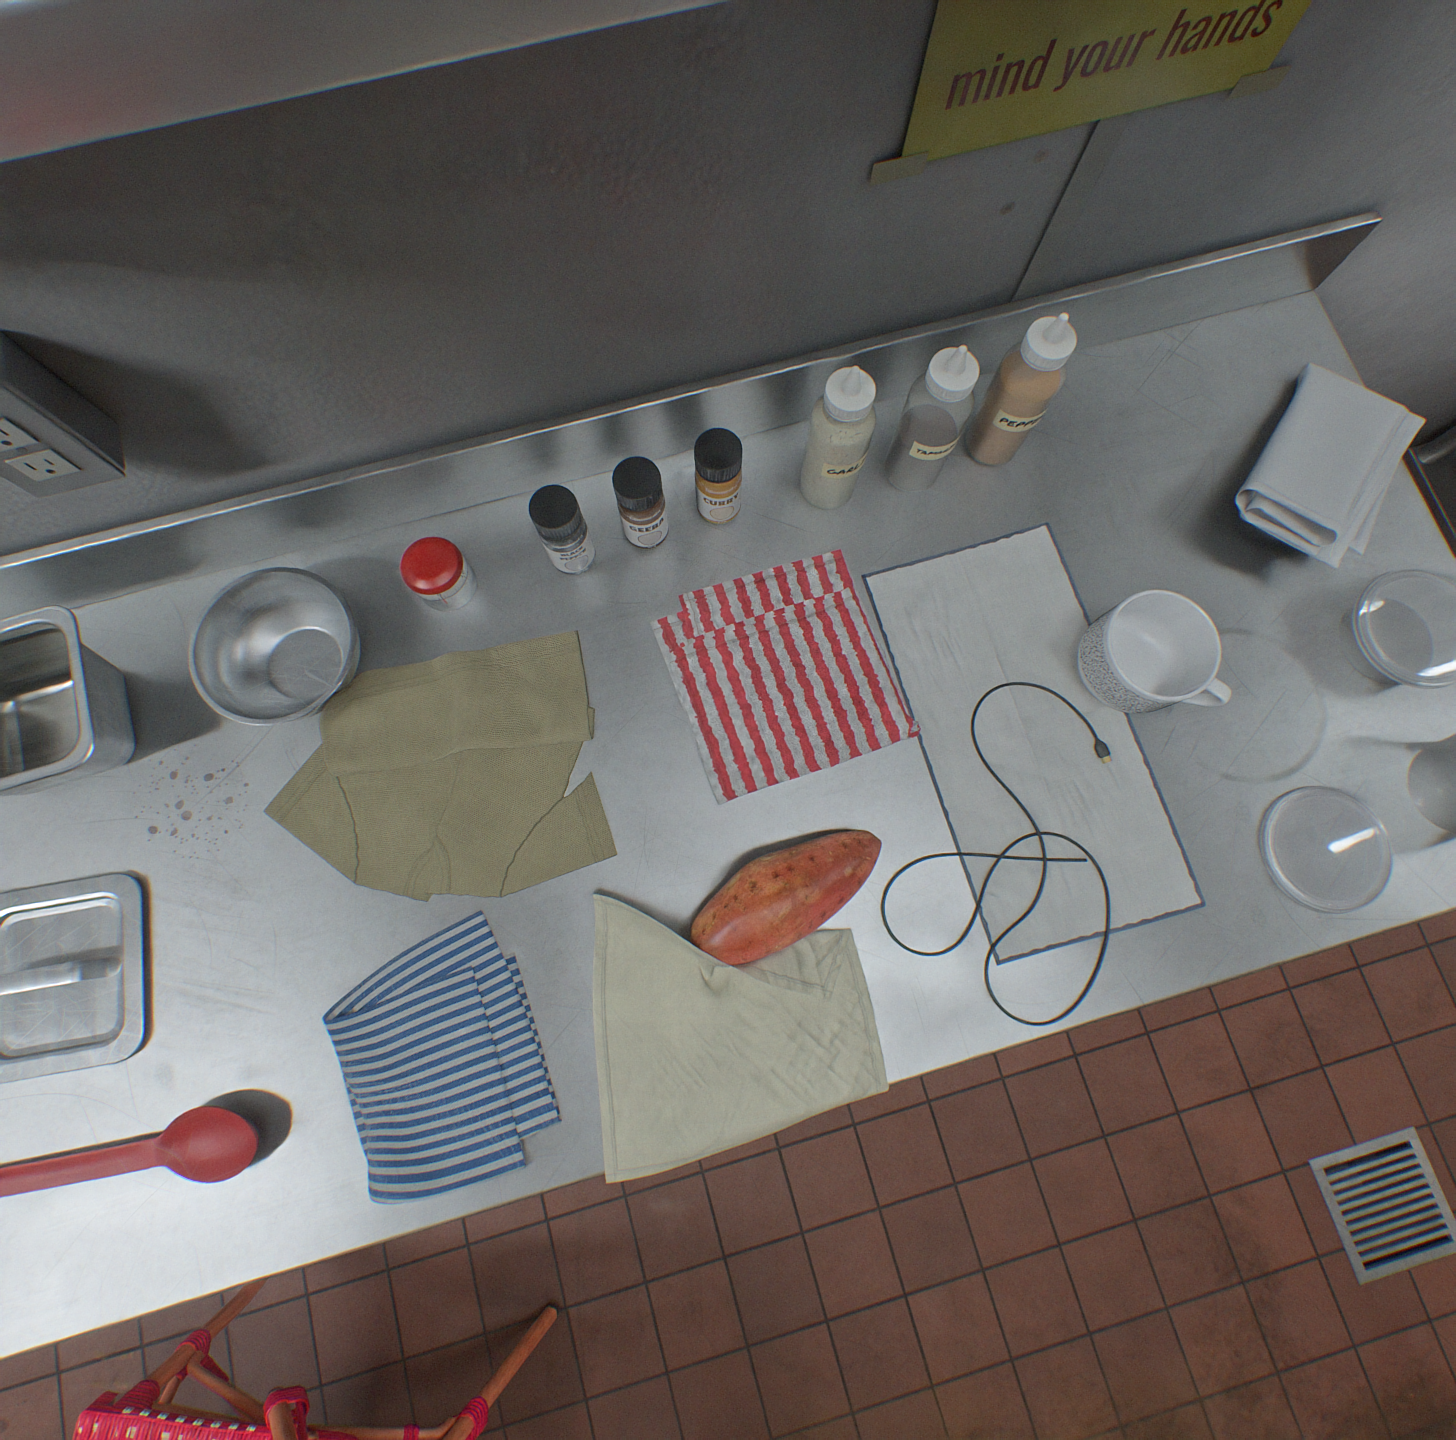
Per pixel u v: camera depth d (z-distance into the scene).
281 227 0.535
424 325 0.647
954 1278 1.513
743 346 0.782
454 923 0.784
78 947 0.779
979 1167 1.556
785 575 0.856
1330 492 0.814
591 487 0.889
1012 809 0.809
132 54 0.182
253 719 0.764
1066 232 0.751
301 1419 1.092
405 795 0.810
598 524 0.879
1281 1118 1.575
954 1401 1.469
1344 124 0.722
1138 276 0.832
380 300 0.612
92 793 0.813
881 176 0.628
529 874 0.792
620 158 0.556
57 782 0.790
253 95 0.196
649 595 0.860
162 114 0.195
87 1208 0.729
